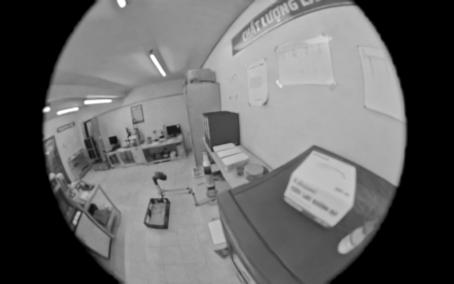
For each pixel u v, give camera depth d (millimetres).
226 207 163
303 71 324
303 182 121
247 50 630
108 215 618
